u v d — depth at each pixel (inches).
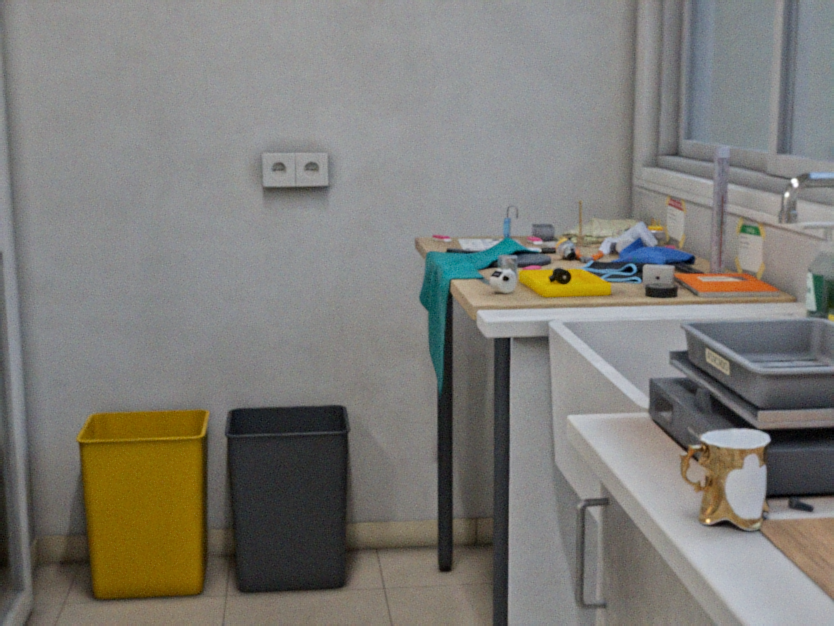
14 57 123.49
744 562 40.51
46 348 129.08
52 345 129.09
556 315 83.56
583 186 131.97
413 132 129.02
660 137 127.09
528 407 86.62
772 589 38.35
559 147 130.93
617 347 82.13
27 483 129.51
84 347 129.48
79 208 126.84
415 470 135.75
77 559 133.19
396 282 131.72
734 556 41.03
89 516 121.33
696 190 111.54
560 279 95.00
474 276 99.67
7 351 113.27
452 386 126.61
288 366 132.14
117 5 123.62
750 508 43.12
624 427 56.40
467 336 133.62
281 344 131.63
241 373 131.74
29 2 122.69
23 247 126.96
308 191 128.99
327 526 124.03
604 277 98.27
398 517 136.53
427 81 128.22
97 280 128.36
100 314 129.03
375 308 131.99
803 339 56.38
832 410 46.37
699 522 44.20
